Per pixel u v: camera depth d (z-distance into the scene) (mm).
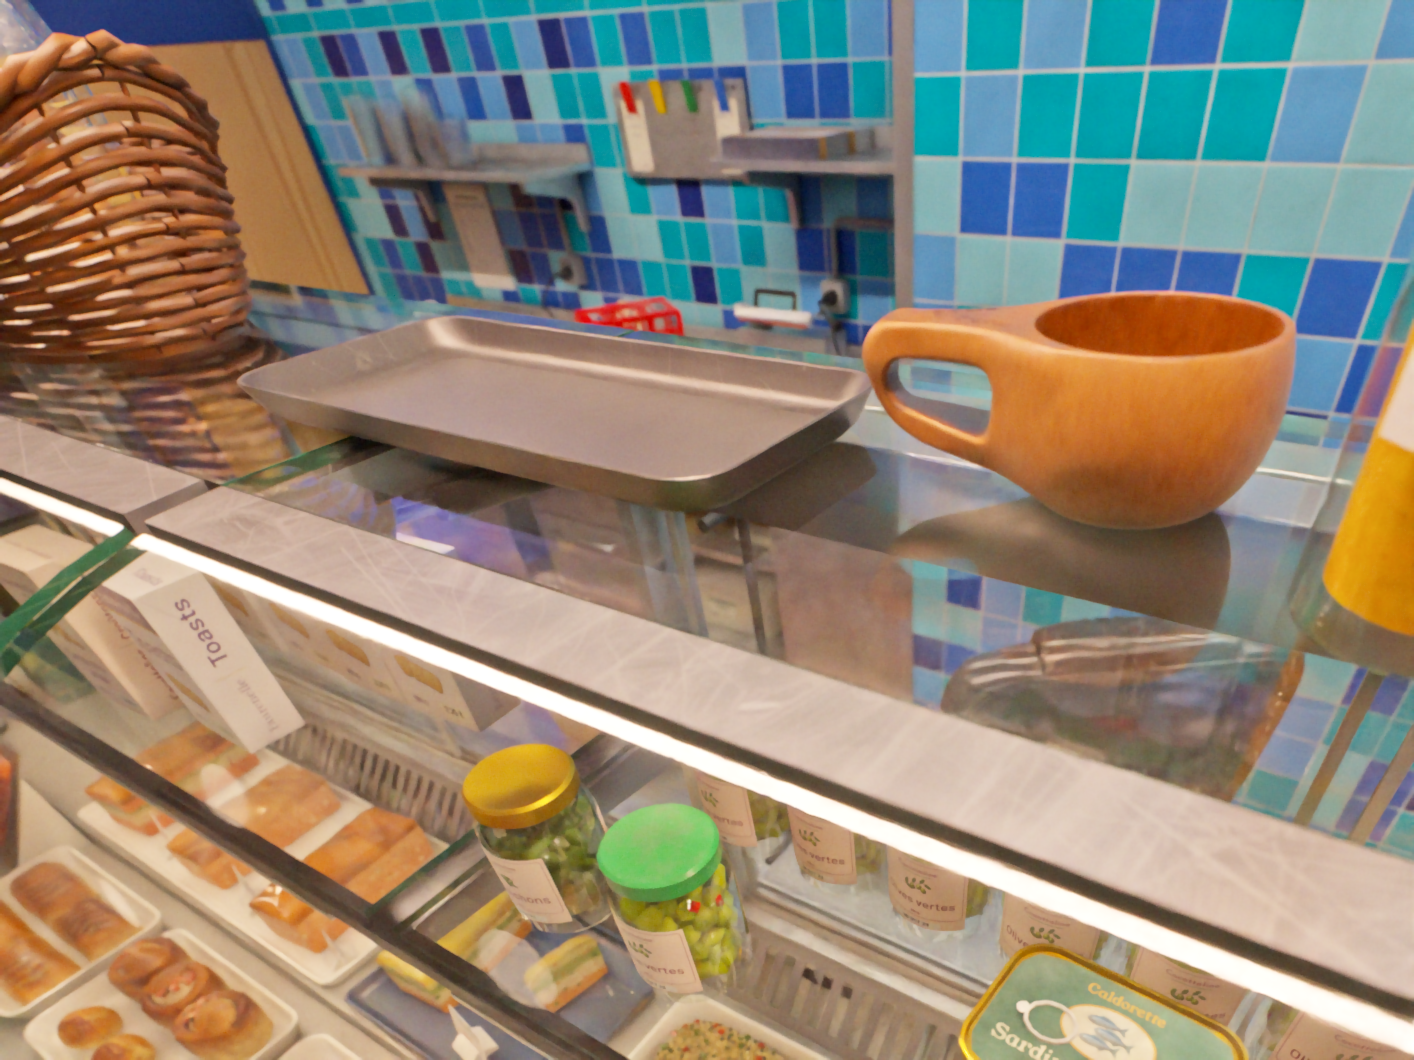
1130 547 364
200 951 1047
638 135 2325
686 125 2238
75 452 416
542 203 2662
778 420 399
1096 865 188
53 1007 979
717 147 2233
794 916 898
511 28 2341
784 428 391
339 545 325
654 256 2574
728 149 1997
